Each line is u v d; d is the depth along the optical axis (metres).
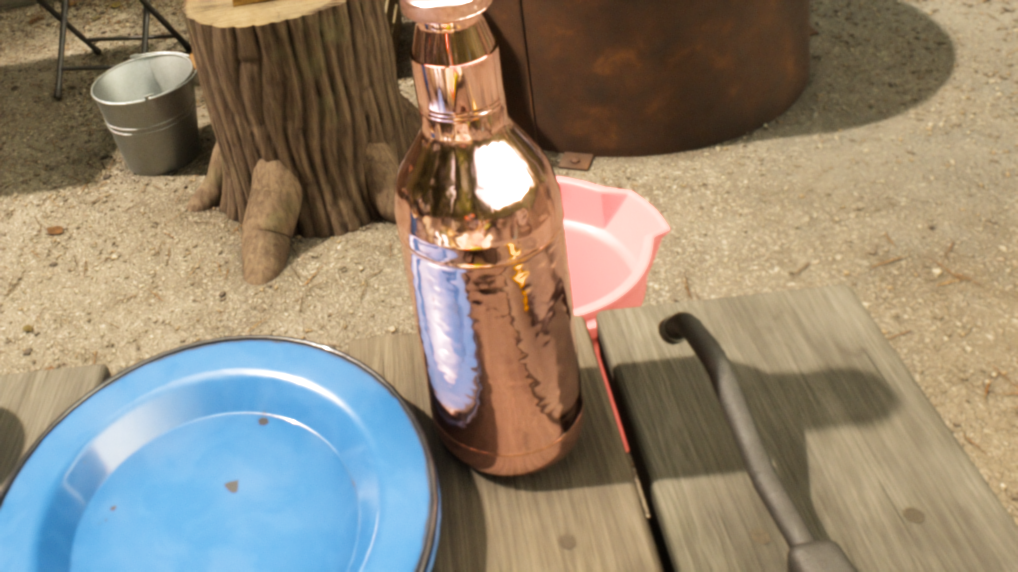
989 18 2.227
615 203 1.449
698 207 1.840
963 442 1.298
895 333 1.482
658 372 0.550
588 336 0.587
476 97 0.436
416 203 0.456
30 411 0.625
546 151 2.110
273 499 0.513
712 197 1.858
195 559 0.490
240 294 1.886
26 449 0.596
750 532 0.455
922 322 1.491
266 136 1.950
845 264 1.632
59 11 3.545
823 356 0.537
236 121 1.973
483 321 0.459
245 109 1.946
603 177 1.979
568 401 0.489
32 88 2.978
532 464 0.491
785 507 0.437
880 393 0.508
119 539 0.510
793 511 0.435
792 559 0.415
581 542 0.468
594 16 1.927
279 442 0.546
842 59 2.198
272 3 1.927
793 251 1.684
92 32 3.298
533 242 0.446
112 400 0.576
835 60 2.201
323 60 1.889
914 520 0.444
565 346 0.479
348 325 1.746
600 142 2.037
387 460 0.499
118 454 0.557
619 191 1.443
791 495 0.467
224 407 0.574
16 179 2.483
